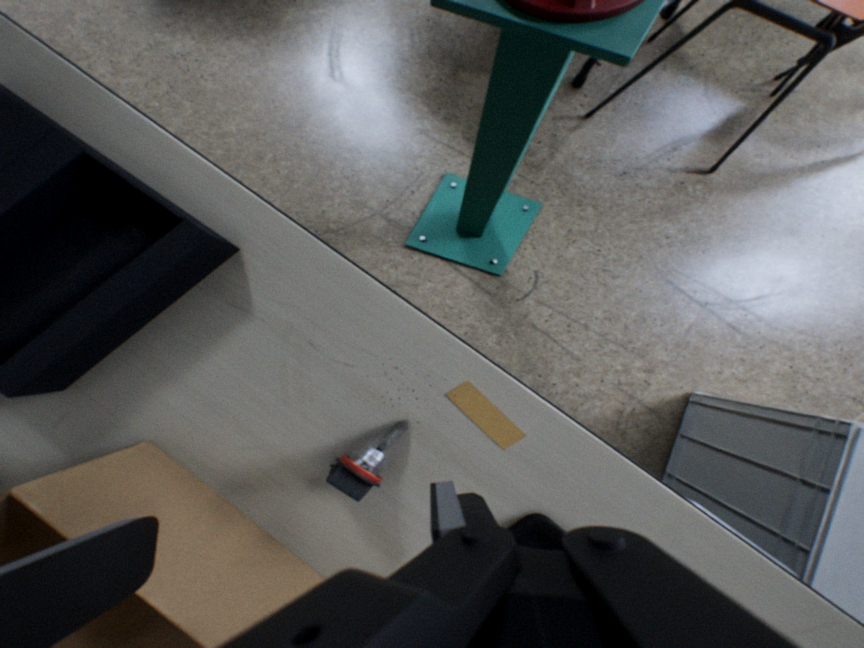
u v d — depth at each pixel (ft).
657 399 3.569
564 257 3.616
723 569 0.623
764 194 3.638
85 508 0.457
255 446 0.630
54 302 0.618
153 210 0.624
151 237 0.622
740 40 3.691
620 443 3.555
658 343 3.588
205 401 0.632
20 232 0.599
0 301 0.618
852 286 3.607
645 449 3.553
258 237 0.642
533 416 0.632
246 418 0.631
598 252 3.618
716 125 3.661
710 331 3.592
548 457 0.629
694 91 3.673
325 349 0.635
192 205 0.644
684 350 3.585
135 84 3.674
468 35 3.692
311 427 0.631
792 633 0.619
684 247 3.620
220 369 0.634
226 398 0.633
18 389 0.548
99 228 0.623
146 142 0.648
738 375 3.577
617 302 3.601
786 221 3.629
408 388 0.633
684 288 3.606
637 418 3.563
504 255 3.576
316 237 0.645
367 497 0.627
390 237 3.623
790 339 3.589
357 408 0.632
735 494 2.785
